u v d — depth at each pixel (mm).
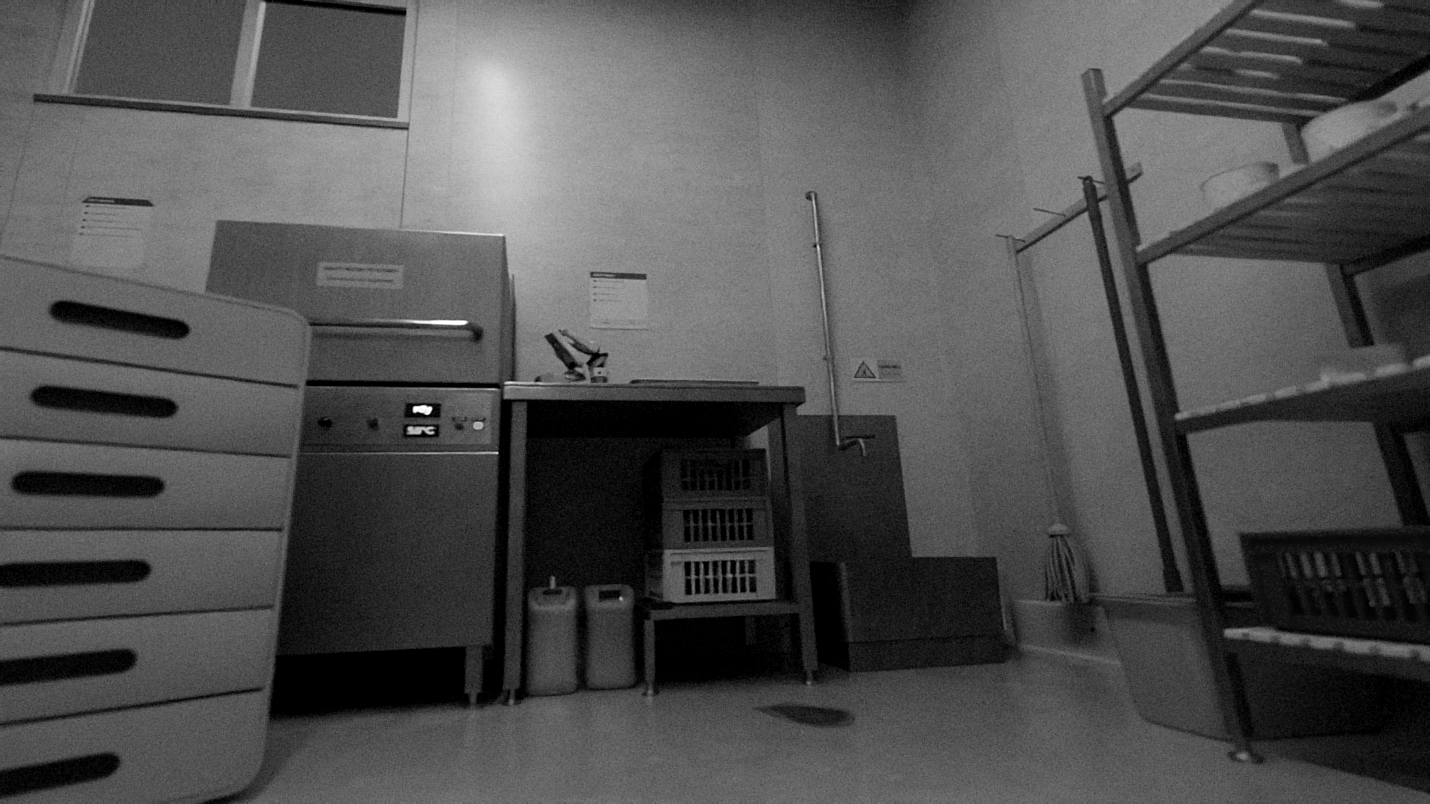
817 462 2769
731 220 2999
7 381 1002
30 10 2699
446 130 2875
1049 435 2396
